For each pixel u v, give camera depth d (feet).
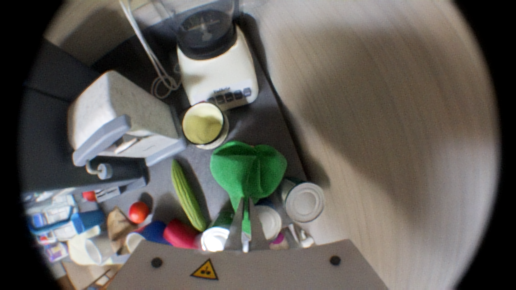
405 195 0.348
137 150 0.822
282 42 0.811
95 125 0.421
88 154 0.394
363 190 0.584
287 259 0.216
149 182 1.100
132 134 0.611
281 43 0.829
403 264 0.348
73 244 0.862
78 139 0.406
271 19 0.787
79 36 0.523
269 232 0.820
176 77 1.200
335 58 0.479
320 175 1.034
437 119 0.203
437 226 0.220
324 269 0.187
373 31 0.276
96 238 0.775
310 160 1.134
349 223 0.781
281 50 0.875
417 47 0.186
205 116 0.969
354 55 0.387
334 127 0.677
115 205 1.040
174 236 0.889
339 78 0.510
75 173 0.439
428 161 0.251
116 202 1.052
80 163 0.401
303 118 0.992
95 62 0.842
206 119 1.017
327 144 0.800
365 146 0.504
